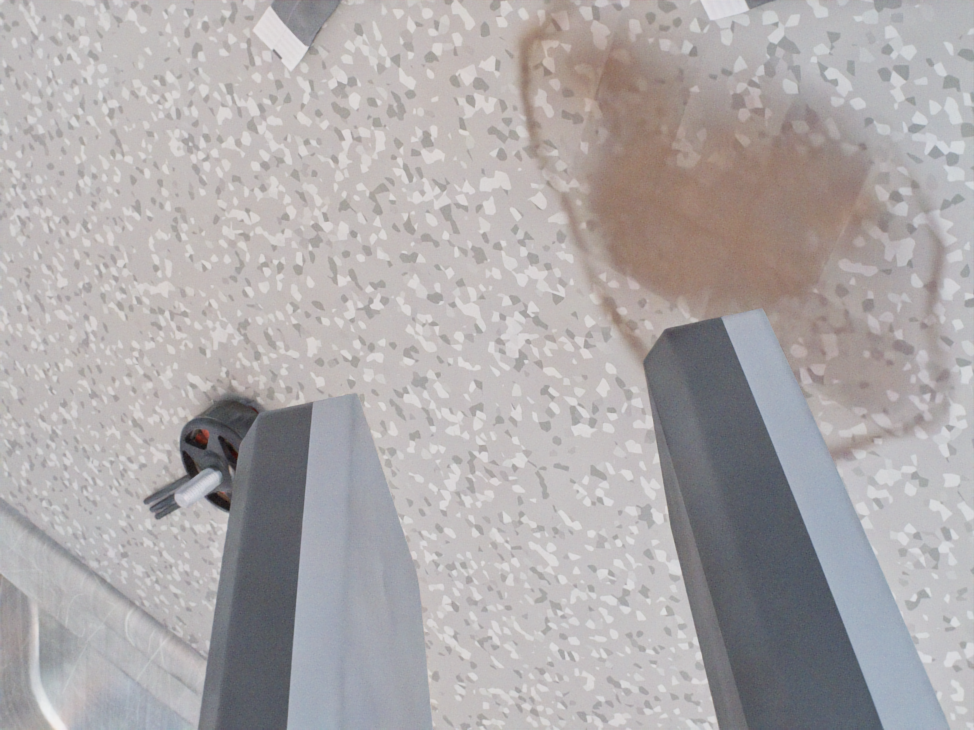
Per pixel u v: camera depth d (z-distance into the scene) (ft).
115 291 1.187
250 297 1.096
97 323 1.224
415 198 0.956
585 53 0.828
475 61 0.875
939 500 0.844
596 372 0.944
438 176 0.936
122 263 1.164
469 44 0.871
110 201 1.134
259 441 0.328
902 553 0.878
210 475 1.132
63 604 1.497
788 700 0.226
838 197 0.784
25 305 1.274
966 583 0.862
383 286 1.012
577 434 0.980
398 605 0.335
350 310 1.042
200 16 0.982
